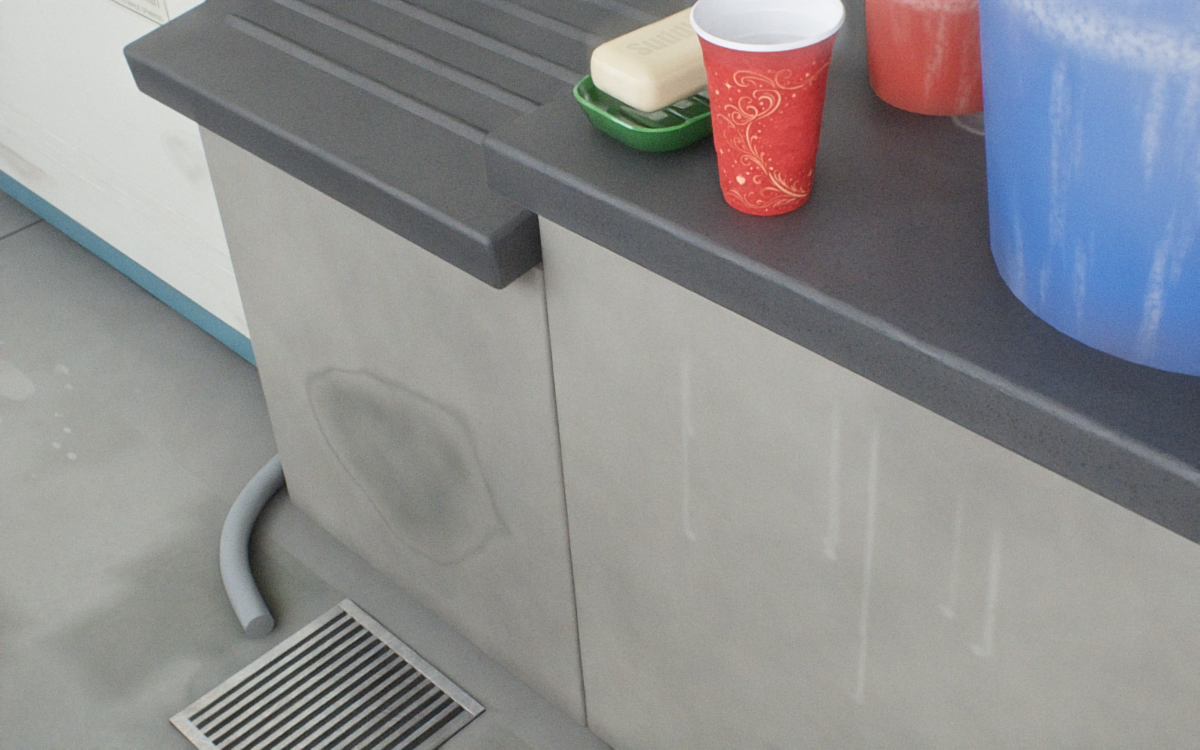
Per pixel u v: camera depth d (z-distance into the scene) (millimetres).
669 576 1097
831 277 790
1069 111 656
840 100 938
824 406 880
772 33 832
